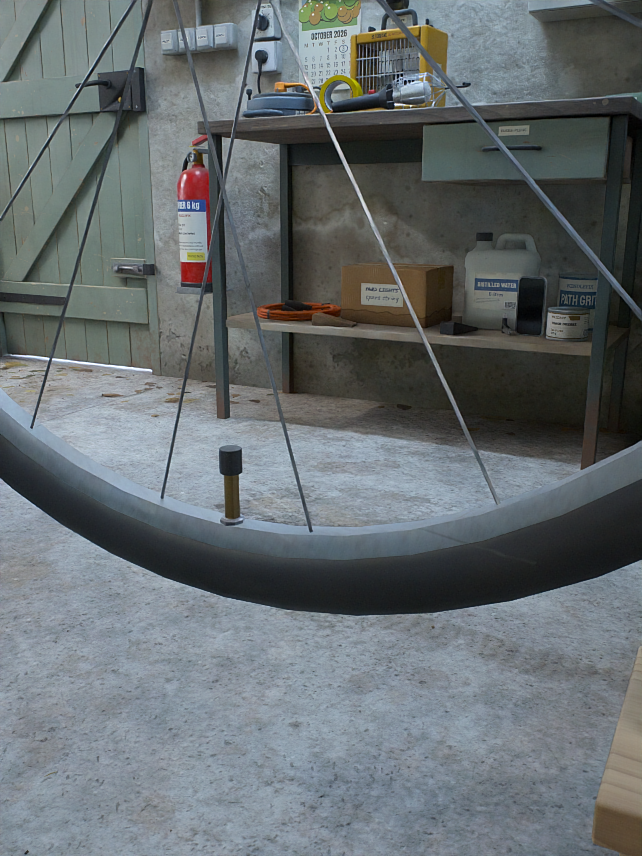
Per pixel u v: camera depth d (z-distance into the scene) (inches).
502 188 91.78
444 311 91.34
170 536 16.72
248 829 33.15
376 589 14.41
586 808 34.28
